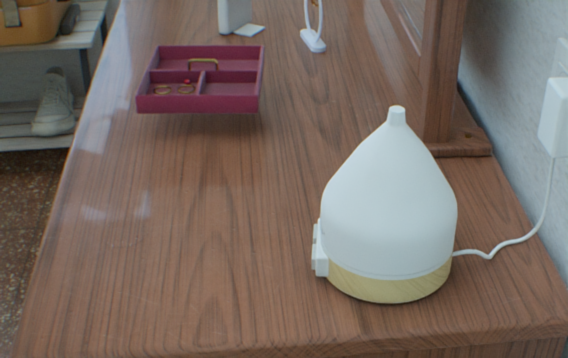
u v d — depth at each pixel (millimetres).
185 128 865
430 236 618
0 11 1746
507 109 865
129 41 1057
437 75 800
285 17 1165
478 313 651
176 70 858
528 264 711
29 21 1779
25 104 2273
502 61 870
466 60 1008
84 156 802
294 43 1084
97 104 899
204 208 742
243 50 924
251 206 750
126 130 853
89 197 742
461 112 947
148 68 855
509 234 747
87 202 735
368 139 617
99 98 912
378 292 637
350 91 970
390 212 604
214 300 637
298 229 726
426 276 641
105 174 777
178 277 657
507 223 762
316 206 759
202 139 847
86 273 650
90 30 1950
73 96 2393
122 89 934
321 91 964
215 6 1187
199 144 838
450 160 851
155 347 588
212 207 744
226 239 705
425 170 613
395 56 1071
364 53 1072
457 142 856
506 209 781
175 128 863
